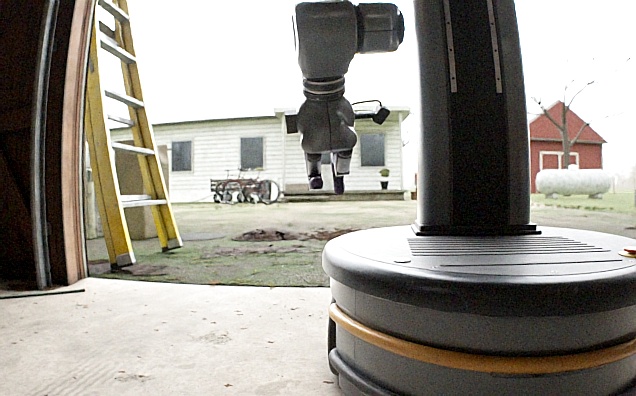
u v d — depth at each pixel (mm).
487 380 321
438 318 350
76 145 1216
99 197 1428
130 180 2436
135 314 903
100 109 1427
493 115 620
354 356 452
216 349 719
